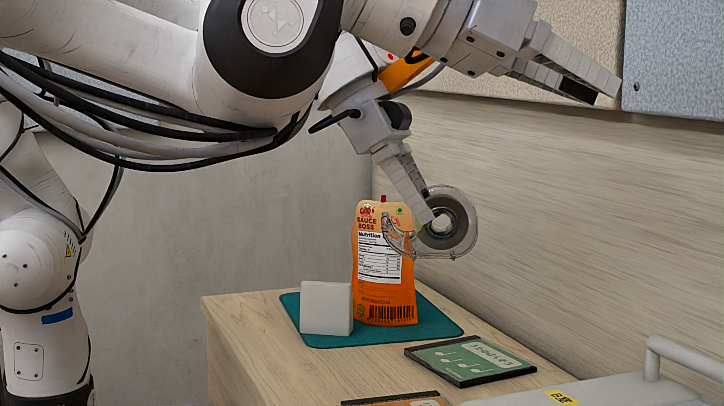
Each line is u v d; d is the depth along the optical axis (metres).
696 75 0.869
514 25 0.610
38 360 1.130
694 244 0.929
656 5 0.920
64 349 1.143
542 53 0.622
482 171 1.377
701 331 0.926
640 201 1.010
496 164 1.332
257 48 0.558
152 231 1.712
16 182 1.090
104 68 0.655
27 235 1.047
